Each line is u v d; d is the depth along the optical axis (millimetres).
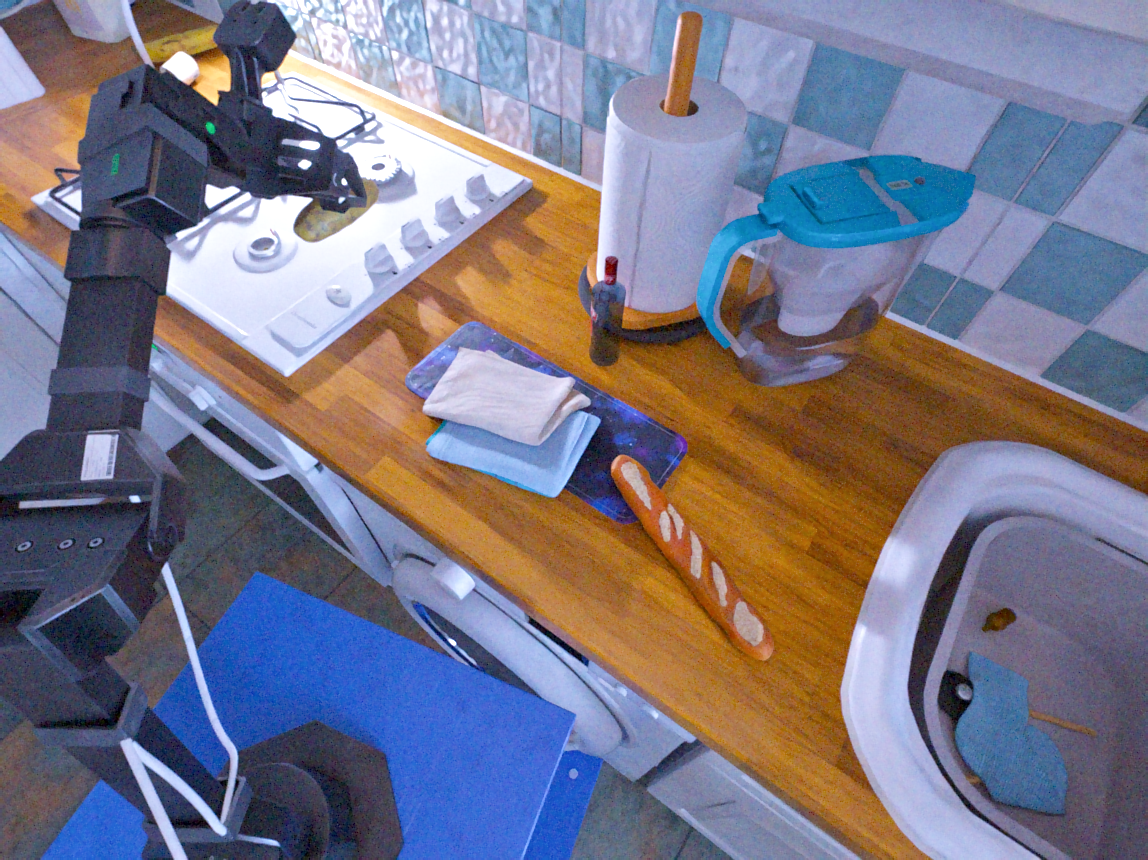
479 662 1136
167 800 400
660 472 678
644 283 737
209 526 1608
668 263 708
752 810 728
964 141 642
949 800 502
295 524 1617
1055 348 733
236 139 457
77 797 1258
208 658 683
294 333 761
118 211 372
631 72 811
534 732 649
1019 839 511
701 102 637
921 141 666
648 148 600
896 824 497
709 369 769
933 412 739
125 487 337
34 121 1049
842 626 588
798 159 759
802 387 756
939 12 357
